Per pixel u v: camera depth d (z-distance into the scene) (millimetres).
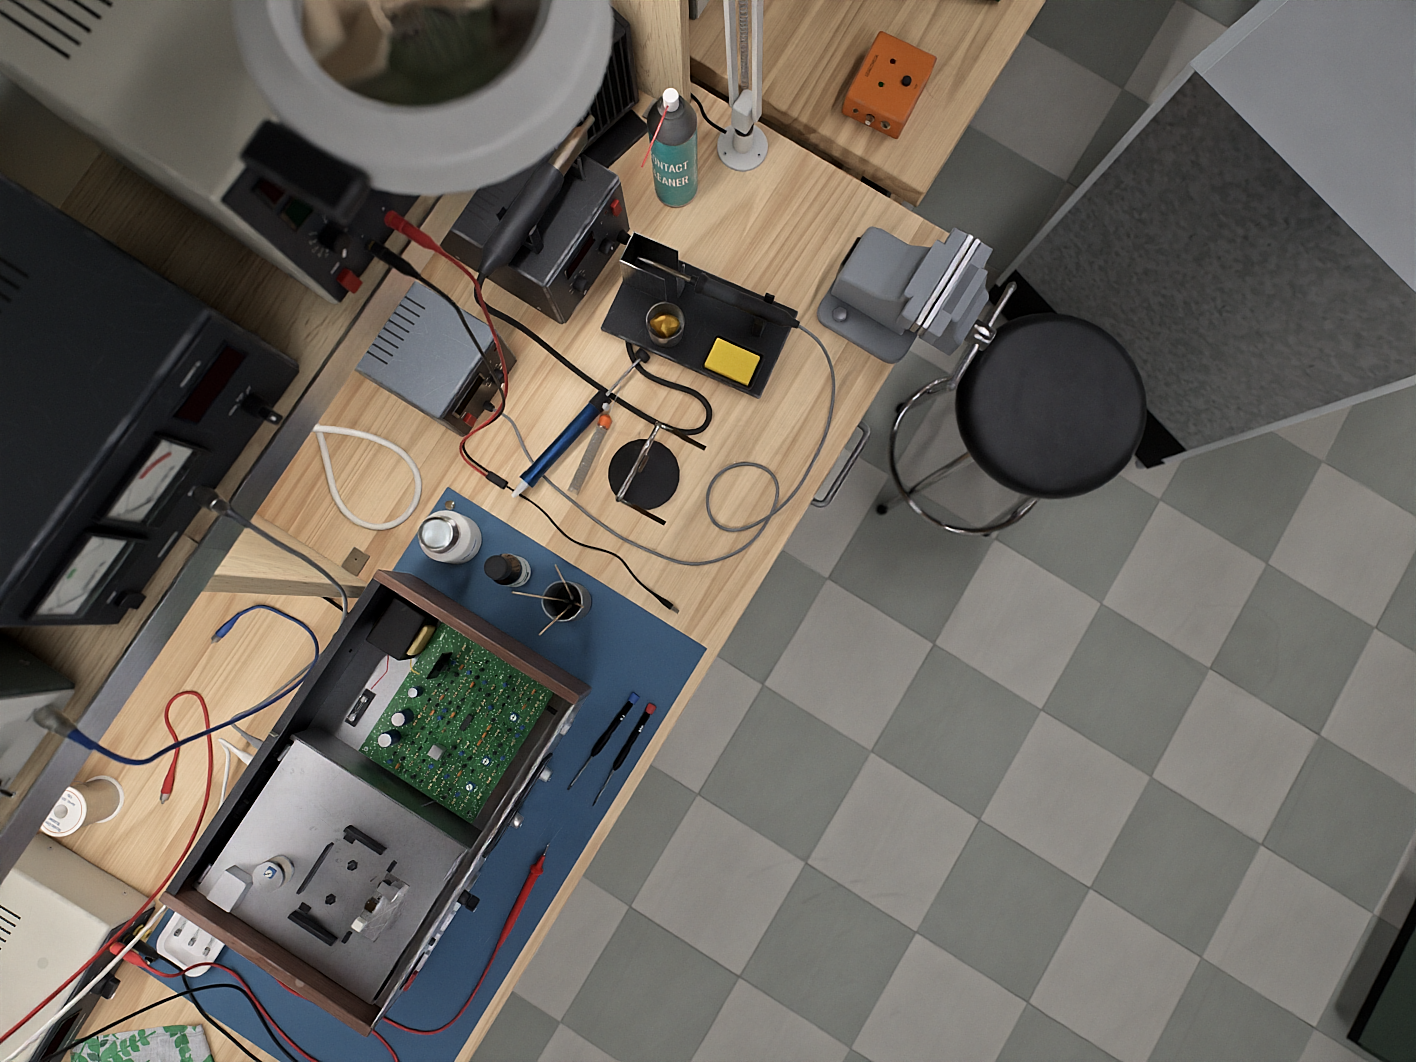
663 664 937
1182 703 1834
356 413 965
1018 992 1767
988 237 1940
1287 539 1875
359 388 968
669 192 958
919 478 1879
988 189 1952
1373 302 1124
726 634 943
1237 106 1088
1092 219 1442
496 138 362
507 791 853
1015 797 1809
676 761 1808
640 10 866
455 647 906
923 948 1774
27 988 818
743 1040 1750
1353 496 1887
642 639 939
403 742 895
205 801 897
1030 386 1267
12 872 829
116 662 569
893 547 1862
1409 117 1090
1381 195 1078
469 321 869
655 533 954
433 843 839
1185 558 1867
